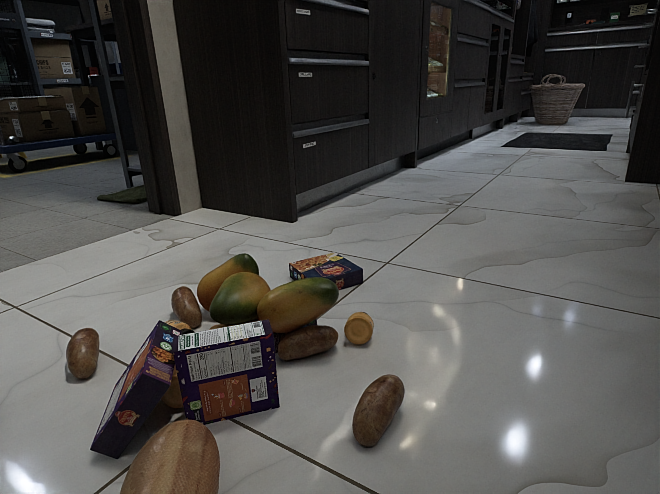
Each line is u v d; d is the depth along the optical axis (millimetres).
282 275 1065
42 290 1034
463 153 2691
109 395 667
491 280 996
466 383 663
